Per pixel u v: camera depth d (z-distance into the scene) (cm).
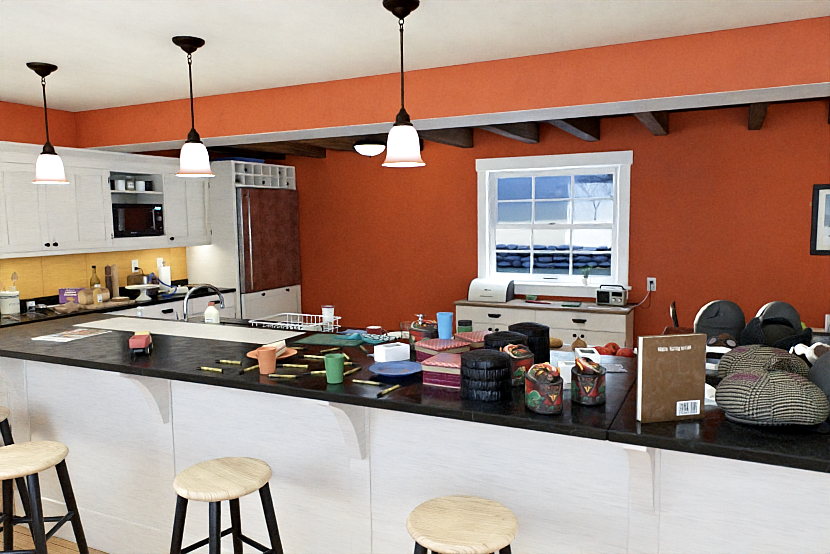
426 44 314.0
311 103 402.9
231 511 233.8
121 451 300.1
